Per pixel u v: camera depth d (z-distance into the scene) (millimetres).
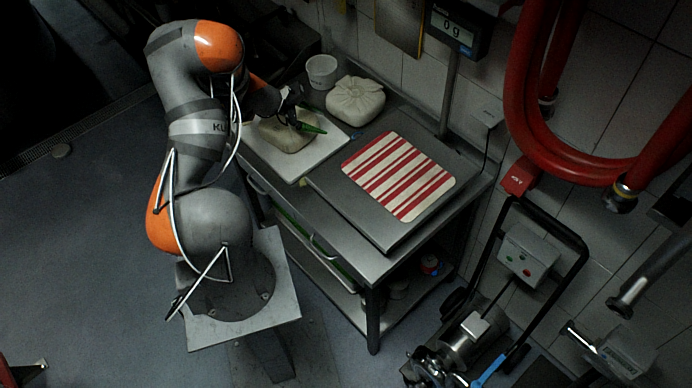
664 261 1108
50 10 3993
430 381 1900
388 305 2221
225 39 1158
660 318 1576
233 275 1294
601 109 1290
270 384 2230
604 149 1358
